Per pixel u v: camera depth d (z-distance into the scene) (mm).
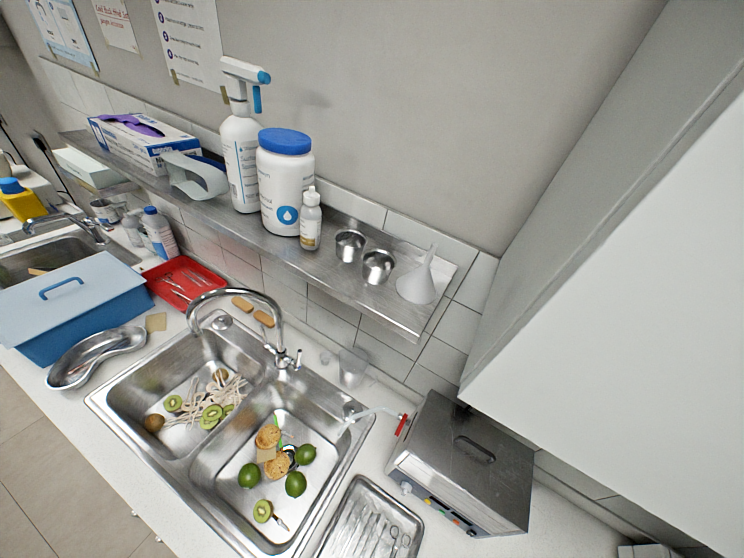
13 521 1112
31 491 1187
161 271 1066
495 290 371
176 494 620
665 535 659
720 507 191
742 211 110
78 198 1512
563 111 348
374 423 821
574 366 188
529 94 355
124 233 1207
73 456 1302
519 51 338
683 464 187
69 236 1129
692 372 152
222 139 483
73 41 763
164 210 1037
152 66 666
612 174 172
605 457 219
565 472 715
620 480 224
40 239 1090
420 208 522
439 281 539
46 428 1359
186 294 1030
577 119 345
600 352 173
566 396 205
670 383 162
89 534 1131
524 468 588
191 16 536
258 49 506
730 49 111
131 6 597
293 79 505
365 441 780
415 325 443
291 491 774
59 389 693
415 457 565
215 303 1028
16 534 1088
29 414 1386
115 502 1217
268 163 450
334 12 413
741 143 100
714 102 107
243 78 429
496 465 582
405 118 447
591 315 163
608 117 258
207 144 708
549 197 341
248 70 415
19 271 1045
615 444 207
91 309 781
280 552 598
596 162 220
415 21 372
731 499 183
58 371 737
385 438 796
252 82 427
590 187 202
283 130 482
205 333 958
